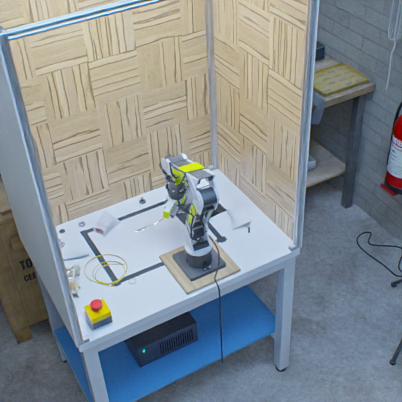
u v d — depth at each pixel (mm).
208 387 2755
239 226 2461
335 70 3251
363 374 2766
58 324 2737
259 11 2044
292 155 2172
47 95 2198
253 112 2308
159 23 2259
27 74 2121
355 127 3278
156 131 2509
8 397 2768
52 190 2420
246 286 2879
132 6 1508
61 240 2424
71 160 2389
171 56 2357
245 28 2156
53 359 2912
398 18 2857
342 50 3284
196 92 2502
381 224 3493
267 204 2462
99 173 2484
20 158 1697
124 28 2203
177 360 2586
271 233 2421
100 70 2245
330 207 3634
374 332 2937
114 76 2285
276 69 2074
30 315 2927
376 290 3134
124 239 2438
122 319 2132
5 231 2611
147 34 2259
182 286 2216
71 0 2058
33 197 1736
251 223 2471
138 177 2590
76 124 2316
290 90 2044
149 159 2568
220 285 2240
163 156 2595
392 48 2955
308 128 2028
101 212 2569
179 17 2285
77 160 2402
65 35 2112
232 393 2726
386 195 3367
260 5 2027
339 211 3604
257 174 2449
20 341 2985
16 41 2043
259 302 2802
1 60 1426
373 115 3240
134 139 2478
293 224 2334
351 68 3240
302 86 1941
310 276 3229
